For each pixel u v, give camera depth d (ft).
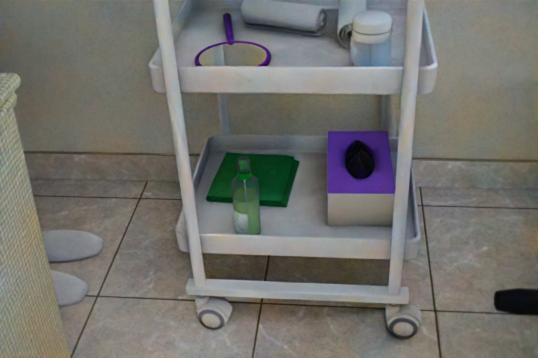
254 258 4.841
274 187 4.483
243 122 5.301
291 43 3.870
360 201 4.079
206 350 4.178
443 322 4.267
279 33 3.993
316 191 4.502
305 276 4.666
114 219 5.289
